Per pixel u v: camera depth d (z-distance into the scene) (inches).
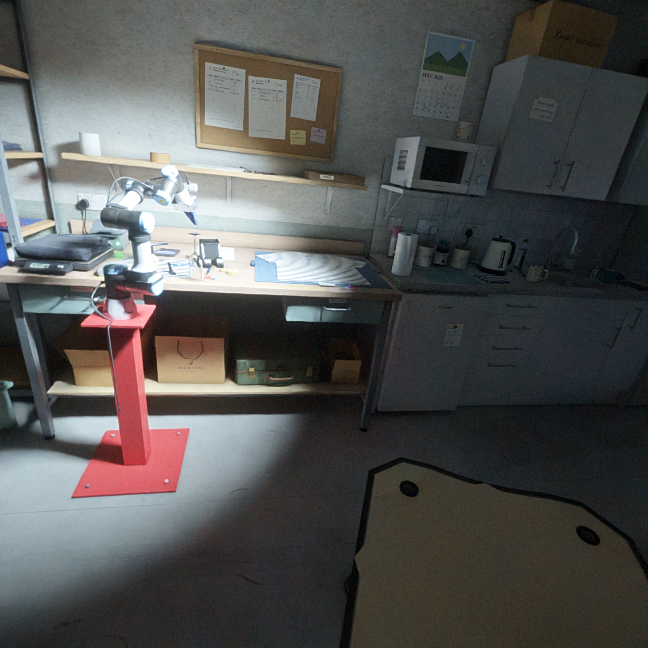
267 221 93.86
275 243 95.62
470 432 92.87
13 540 56.65
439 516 41.56
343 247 99.04
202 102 80.83
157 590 52.54
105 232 77.04
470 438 90.74
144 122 80.95
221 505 66.15
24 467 68.91
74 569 53.86
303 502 68.62
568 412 106.11
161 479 69.22
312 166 90.27
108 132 80.62
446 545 38.53
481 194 83.69
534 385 101.31
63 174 82.45
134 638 47.22
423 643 30.21
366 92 85.63
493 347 93.58
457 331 87.55
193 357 81.46
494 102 86.77
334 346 98.42
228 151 85.95
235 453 77.83
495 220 103.60
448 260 105.55
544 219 105.95
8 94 75.20
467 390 98.06
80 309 65.47
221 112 82.15
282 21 77.65
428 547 38.10
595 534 40.81
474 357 93.89
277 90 82.18
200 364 82.40
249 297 101.37
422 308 83.45
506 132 82.36
